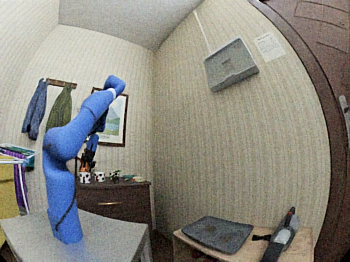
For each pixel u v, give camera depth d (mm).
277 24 376
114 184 735
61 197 170
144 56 1690
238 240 322
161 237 985
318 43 204
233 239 341
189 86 1016
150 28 1379
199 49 963
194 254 383
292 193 302
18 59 357
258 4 444
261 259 144
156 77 1610
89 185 602
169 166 1087
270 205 373
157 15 1179
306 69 292
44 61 722
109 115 1174
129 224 319
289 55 367
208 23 890
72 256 86
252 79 567
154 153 1348
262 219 376
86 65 1093
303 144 315
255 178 484
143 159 1309
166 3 1009
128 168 1174
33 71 625
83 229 212
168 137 1165
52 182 167
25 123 481
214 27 827
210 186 700
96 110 354
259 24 489
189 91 1008
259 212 405
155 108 1480
